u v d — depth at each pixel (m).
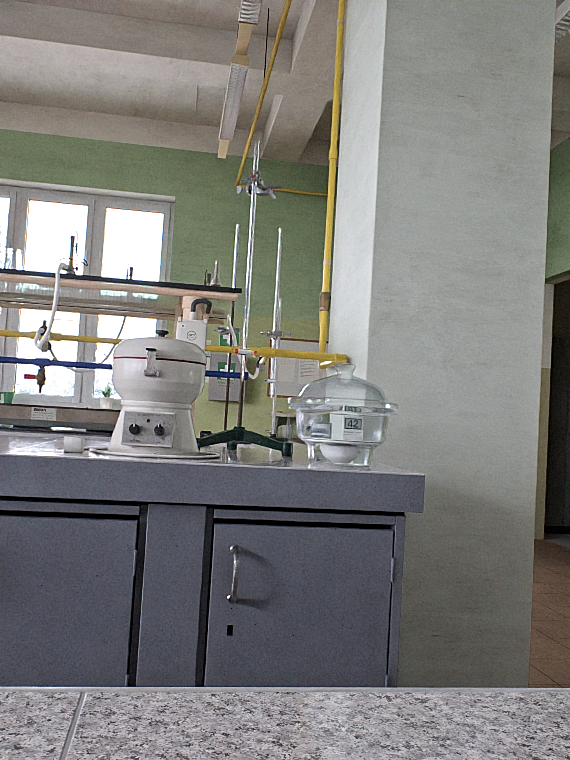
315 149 7.348
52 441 1.949
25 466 1.391
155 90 6.462
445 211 2.341
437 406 2.309
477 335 2.340
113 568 1.433
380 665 1.508
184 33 5.328
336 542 1.504
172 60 5.342
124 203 7.224
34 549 1.411
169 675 1.441
